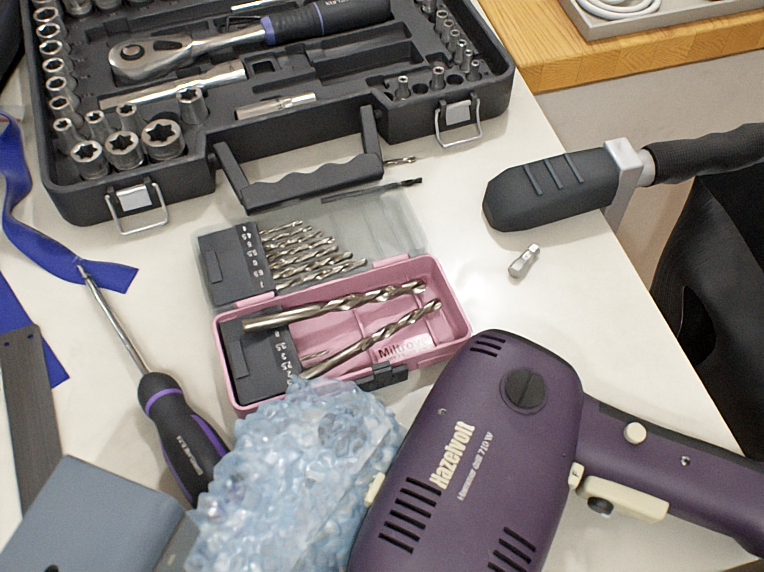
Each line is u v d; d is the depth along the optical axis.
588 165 0.531
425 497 0.360
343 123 0.591
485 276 0.524
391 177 0.581
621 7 0.698
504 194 0.532
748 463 0.400
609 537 0.417
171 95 0.608
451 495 0.359
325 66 0.634
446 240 0.543
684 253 0.577
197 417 0.438
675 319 0.621
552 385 0.396
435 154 0.595
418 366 0.472
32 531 0.301
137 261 0.536
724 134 0.558
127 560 0.295
